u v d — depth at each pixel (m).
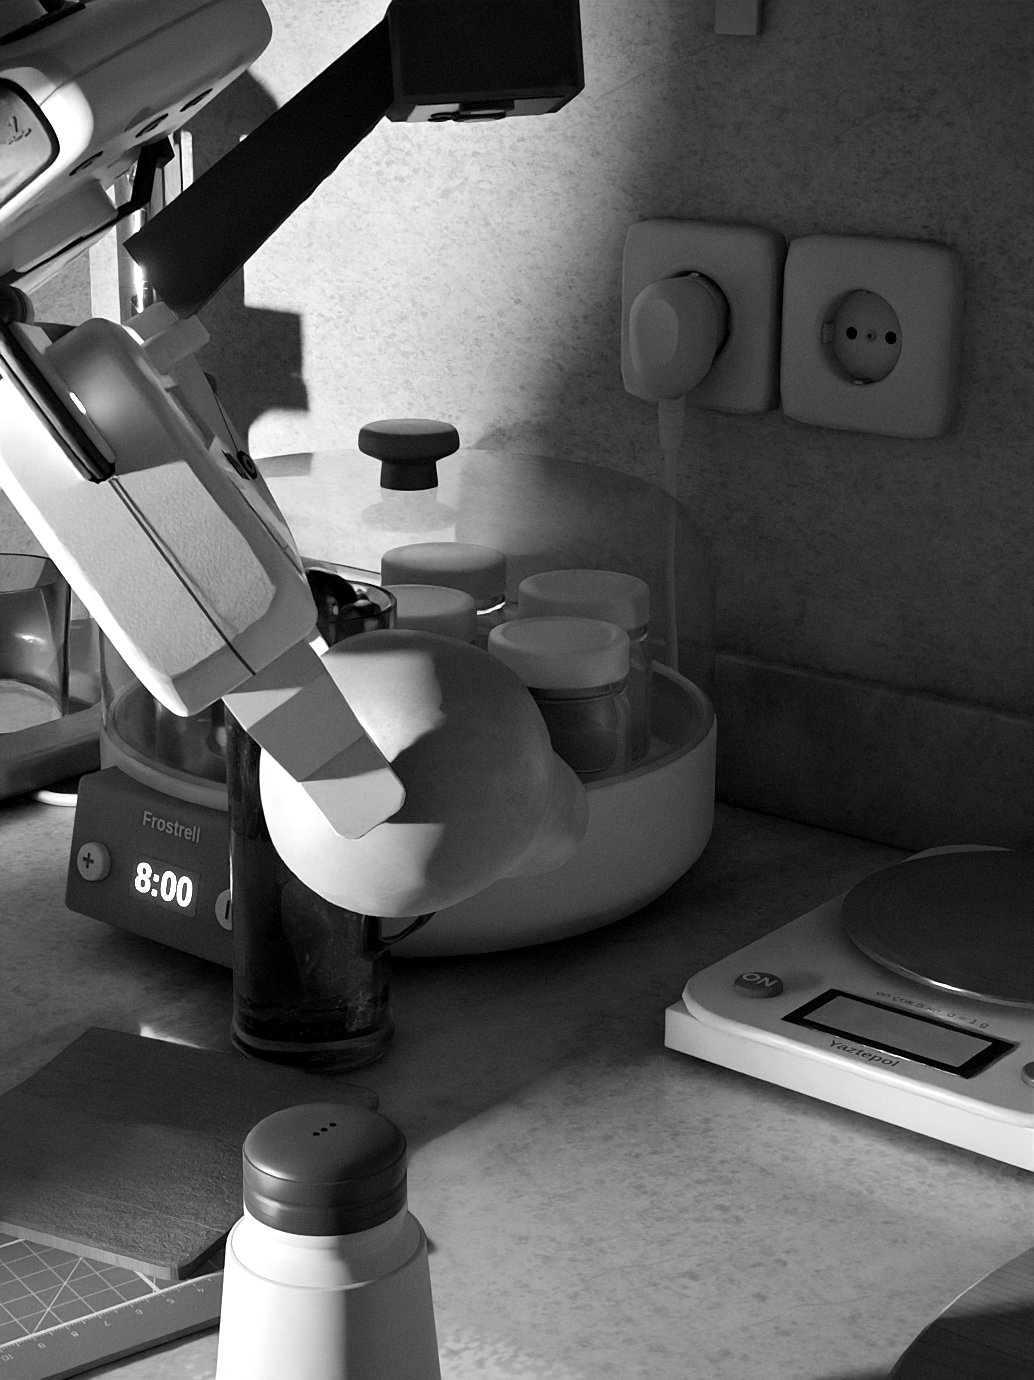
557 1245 0.732
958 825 1.036
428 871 0.541
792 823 1.089
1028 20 0.951
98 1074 0.823
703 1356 0.675
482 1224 0.744
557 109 0.567
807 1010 0.838
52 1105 0.802
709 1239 0.737
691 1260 0.725
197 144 1.250
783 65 1.024
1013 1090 0.782
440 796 0.535
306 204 1.212
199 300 0.541
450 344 1.173
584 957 0.942
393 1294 0.560
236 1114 0.795
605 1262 0.723
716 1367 0.670
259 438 1.269
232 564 0.460
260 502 0.579
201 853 0.907
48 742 1.114
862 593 1.057
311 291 1.222
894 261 0.996
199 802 0.916
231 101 1.228
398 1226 0.568
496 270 1.145
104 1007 0.893
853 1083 0.807
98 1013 0.888
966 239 0.988
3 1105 0.802
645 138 1.076
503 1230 0.741
